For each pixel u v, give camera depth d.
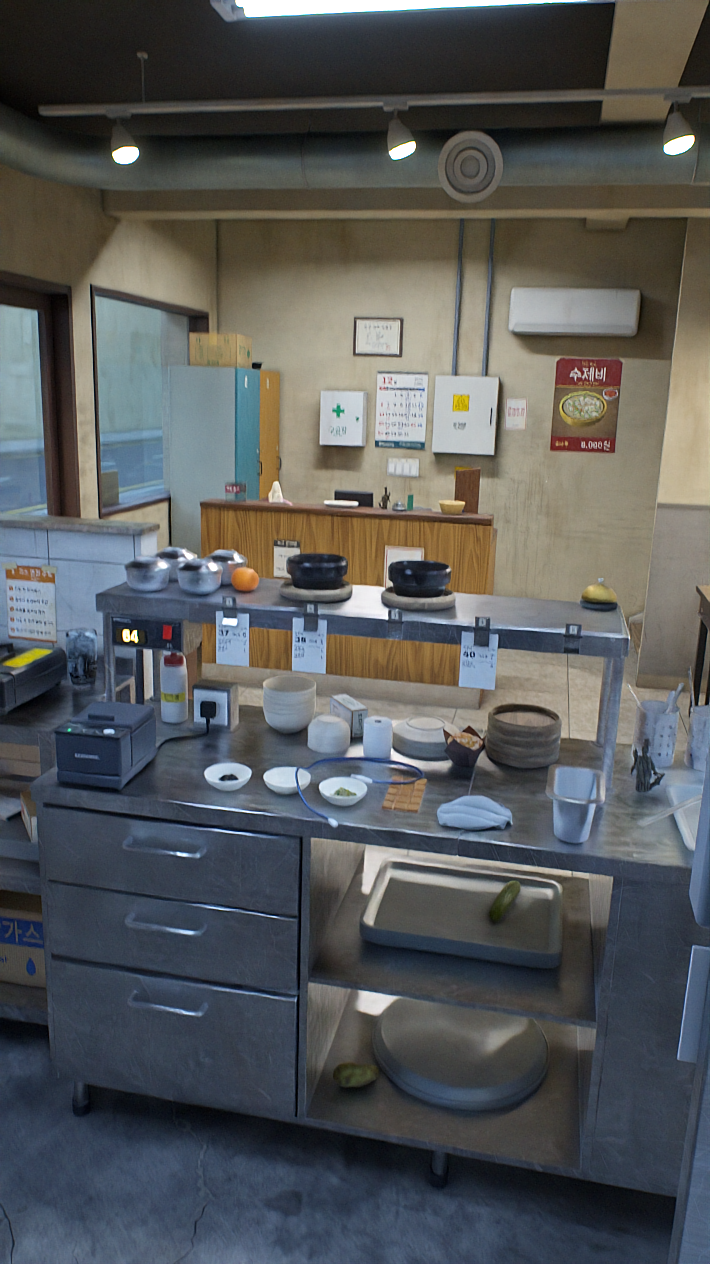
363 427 6.386
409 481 6.510
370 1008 2.381
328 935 2.085
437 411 6.234
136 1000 2.019
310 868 1.870
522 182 3.750
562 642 1.927
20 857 2.270
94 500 4.994
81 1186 1.994
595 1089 1.851
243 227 6.340
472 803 1.848
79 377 4.733
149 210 4.779
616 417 6.124
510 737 2.100
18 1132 2.131
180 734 2.250
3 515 2.591
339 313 6.341
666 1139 1.844
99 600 2.134
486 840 1.766
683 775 2.104
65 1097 2.240
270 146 3.850
